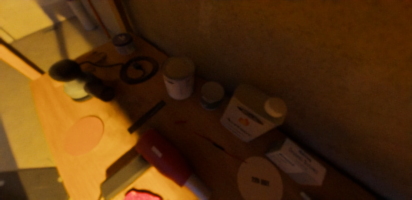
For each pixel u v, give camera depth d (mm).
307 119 350
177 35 521
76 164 317
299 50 260
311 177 257
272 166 332
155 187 299
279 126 450
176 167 275
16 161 499
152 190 295
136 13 635
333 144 337
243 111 280
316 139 369
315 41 230
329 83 256
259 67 356
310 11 208
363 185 340
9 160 498
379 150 254
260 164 335
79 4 1000
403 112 190
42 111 402
